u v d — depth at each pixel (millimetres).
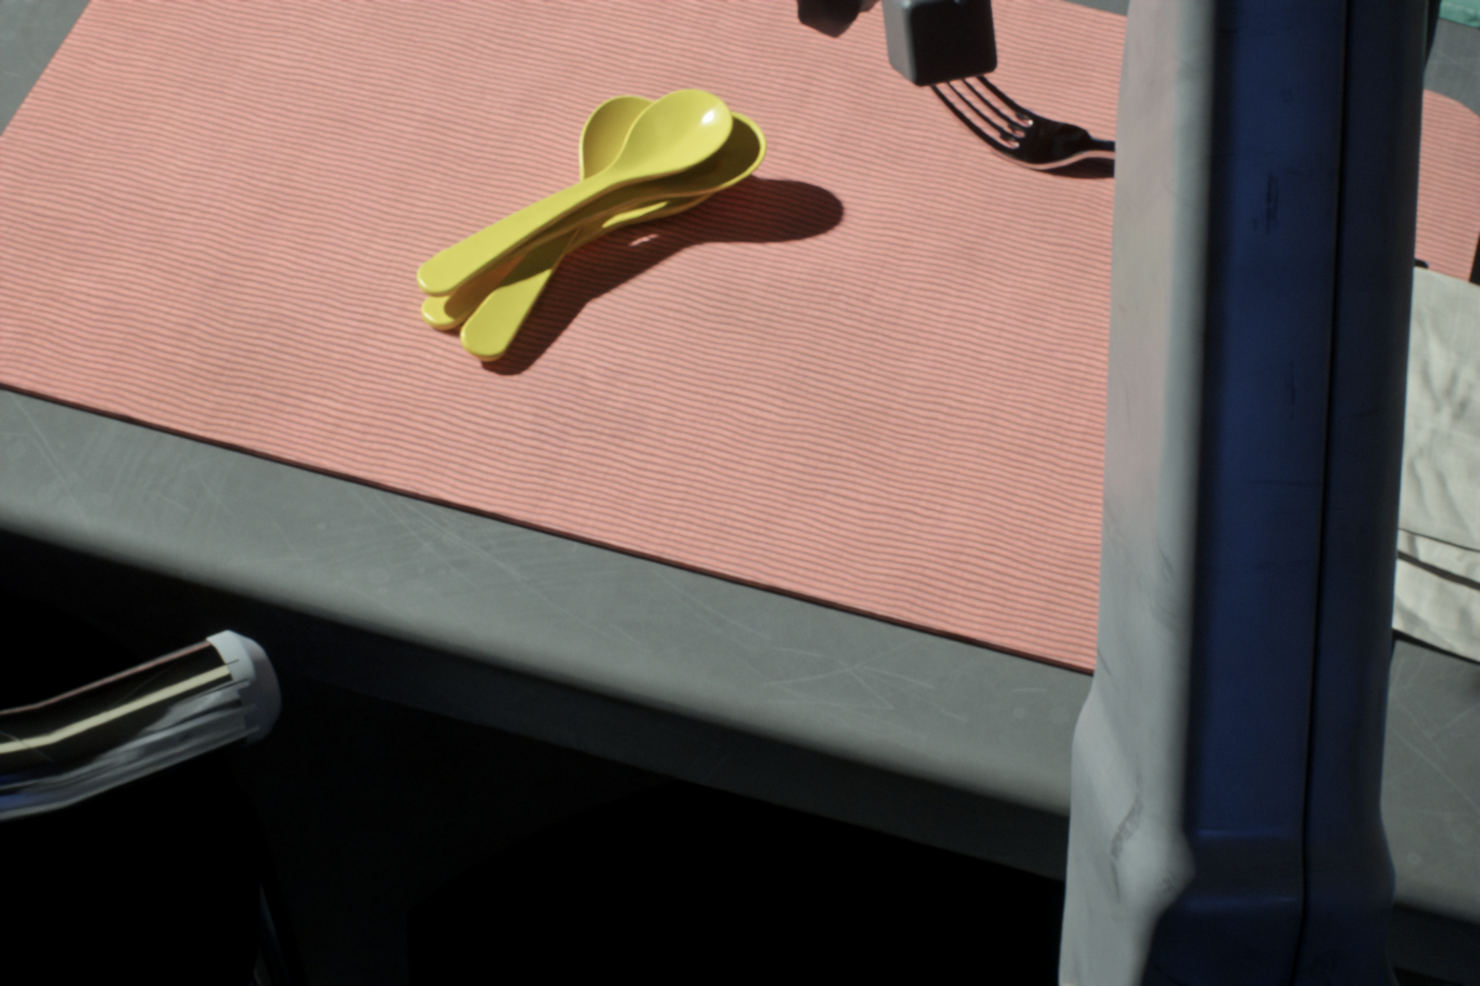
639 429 1259
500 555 1221
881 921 1516
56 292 1288
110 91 1359
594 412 1263
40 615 1570
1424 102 1396
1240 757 750
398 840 1763
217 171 1333
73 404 1254
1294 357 727
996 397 1278
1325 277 723
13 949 1439
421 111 1360
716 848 1508
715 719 1188
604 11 1404
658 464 1248
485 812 1730
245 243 1309
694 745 1197
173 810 1497
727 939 1496
